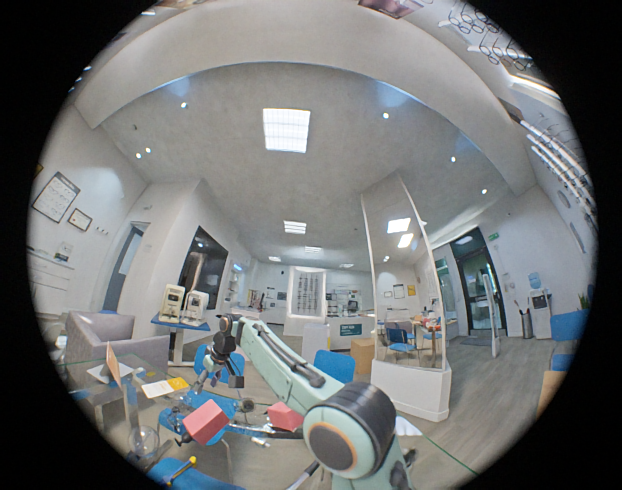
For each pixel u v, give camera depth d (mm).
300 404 74
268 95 985
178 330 1129
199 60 389
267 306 6199
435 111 804
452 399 503
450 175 1571
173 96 680
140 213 1482
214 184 2215
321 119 1263
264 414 292
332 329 2849
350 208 2806
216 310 2904
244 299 5558
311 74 795
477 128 646
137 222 1446
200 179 1985
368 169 1874
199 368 566
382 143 1442
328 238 4174
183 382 310
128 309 843
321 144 1581
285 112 1181
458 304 2411
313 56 538
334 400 63
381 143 1445
